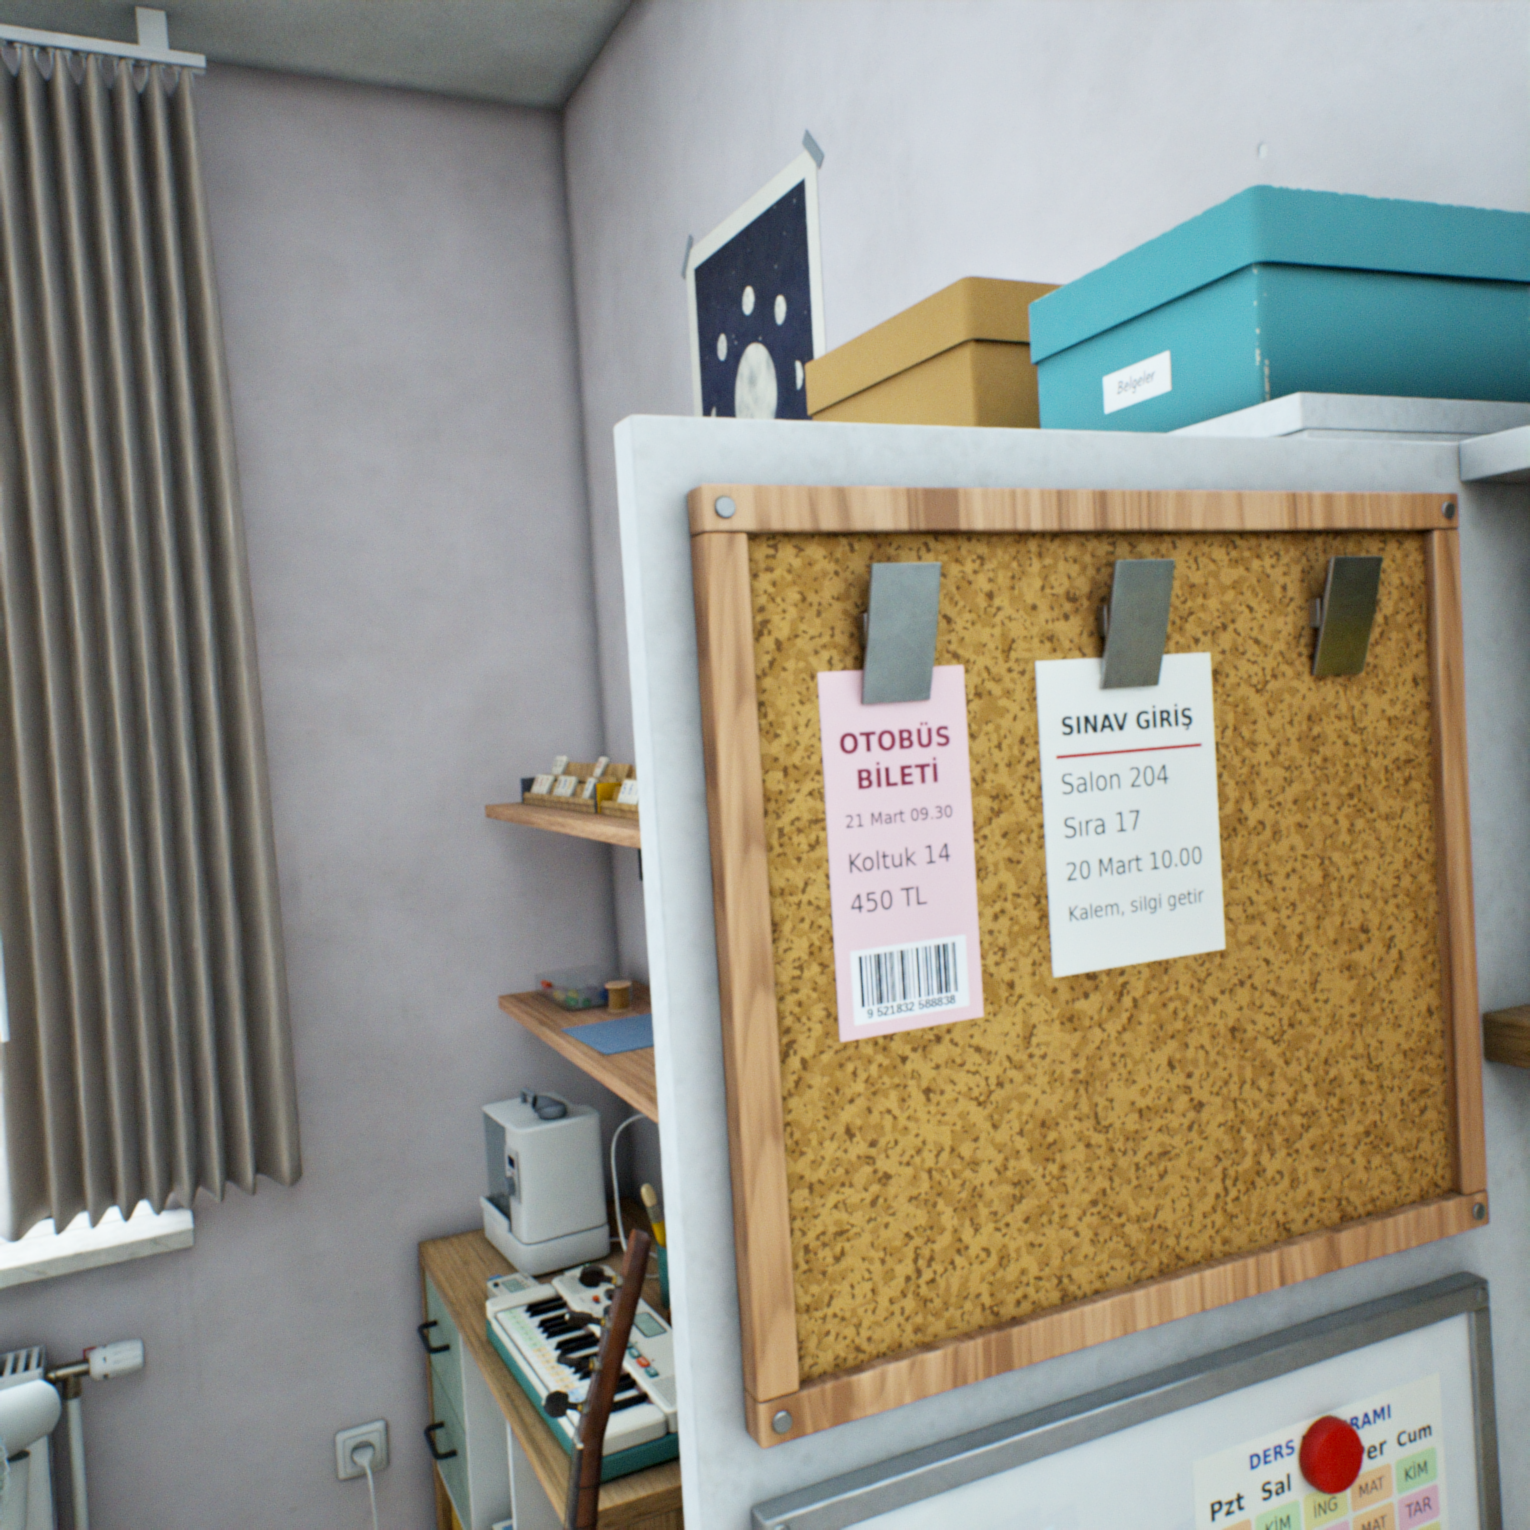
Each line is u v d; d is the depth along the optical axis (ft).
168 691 6.919
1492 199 2.777
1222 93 3.405
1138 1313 1.715
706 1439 1.517
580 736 8.217
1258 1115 1.823
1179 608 1.757
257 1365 7.487
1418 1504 1.949
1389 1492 1.925
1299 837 1.849
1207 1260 1.788
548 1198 7.211
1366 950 1.905
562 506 8.154
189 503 6.819
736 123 5.944
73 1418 6.860
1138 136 3.684
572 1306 6.372
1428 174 2.903
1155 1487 1.750
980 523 1.602
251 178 7.404
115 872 6.900
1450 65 2.842
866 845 1.563
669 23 6.534
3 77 6.504
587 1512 4.411
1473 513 2.022
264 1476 7.512
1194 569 1.766
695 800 1.502
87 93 6.663
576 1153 7.286
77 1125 6.874
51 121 6.773
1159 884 1.746
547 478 8.113
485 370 7.949
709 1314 1.517
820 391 3.738
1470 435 2.374
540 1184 7.189
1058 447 1.705
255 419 7.422
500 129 7.973
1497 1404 2.062
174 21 6.894
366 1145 7.715
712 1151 1.516
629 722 7.820
